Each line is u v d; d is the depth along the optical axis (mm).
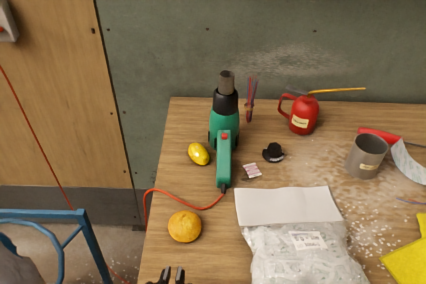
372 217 820
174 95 1148
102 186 1473
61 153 1341
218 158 867
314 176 907
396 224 808
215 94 861
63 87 1133
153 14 963
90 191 1497
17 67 1085
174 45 1025
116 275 1519
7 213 1100
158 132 1260
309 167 930
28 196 1528
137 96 1153
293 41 1011
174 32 998
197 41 1016
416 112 1111
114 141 1294
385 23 970
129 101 1167
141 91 1139
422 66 1059
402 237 783
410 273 720
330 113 1097
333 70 1074
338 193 869
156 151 1326
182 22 977
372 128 1050
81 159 1362
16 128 1258
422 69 1066
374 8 942
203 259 734
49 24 988
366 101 1151
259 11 952
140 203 1549
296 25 978
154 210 820
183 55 1047
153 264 724
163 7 949
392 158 961
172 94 1145
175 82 1113
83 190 1493
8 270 867
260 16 962
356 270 681
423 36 994
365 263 736
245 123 1053
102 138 1284
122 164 1378
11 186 1483
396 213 830
